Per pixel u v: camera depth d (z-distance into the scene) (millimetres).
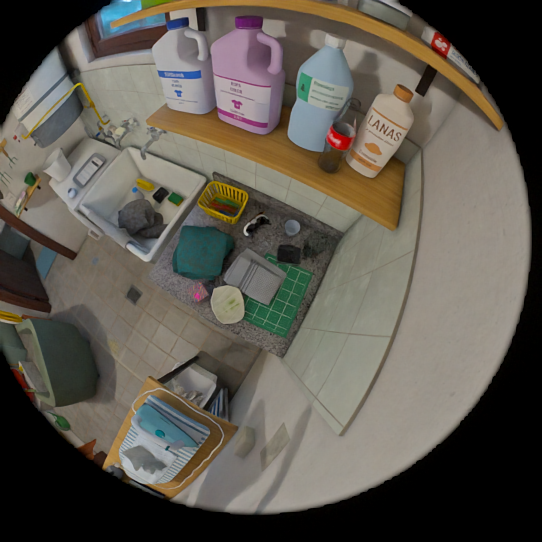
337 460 153
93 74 638
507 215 101
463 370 95
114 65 569
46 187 1155
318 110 344
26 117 482
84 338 1489
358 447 146
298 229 979
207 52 342
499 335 69
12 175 746
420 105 305
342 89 285
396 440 107
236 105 407
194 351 1542
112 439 1078
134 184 1383
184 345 1556
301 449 241
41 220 1214
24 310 1136
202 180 1068
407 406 135
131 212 1133
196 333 1598
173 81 402
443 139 287
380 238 473
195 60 352
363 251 557
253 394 870
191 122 480
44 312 1448
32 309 1247
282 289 878
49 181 1164
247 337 807
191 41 324
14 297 989
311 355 514
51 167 960
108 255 1808
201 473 535
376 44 246
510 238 92
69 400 796
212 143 464
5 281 931
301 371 505
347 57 312
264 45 295
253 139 456
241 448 406
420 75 244
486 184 146
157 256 971
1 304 790
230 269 889
